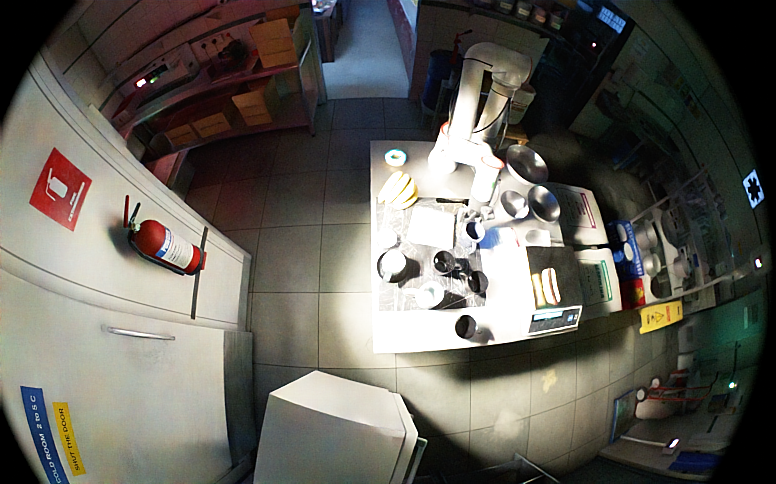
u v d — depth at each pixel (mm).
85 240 432
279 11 1193
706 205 1055
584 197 1280
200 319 1175
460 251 990
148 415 575
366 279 1831
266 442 770
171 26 952
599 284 1101
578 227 1215
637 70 959
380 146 1153
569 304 817
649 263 1563
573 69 3287
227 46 1345
